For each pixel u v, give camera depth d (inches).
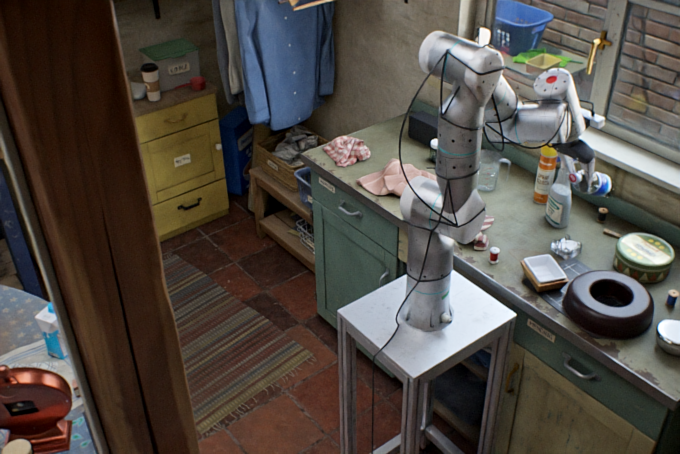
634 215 95.15
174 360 33.99
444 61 64.22
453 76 64.43
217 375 123.39
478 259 90.18
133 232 29.36
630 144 96.83
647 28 153.37
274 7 121.19
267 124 131.38
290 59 126.78
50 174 26.02
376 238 105.67
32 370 63.98
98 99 25.89
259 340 130.08
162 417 35.19
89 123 26.09
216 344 129.39
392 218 98.80
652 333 79.31
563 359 83.76
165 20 149.39
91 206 27.63
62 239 27.50
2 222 123.22
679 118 155.11
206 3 153.46
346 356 86.90
